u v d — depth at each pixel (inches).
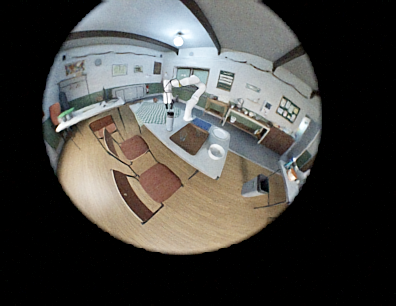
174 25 39.45
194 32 49.99
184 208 18.70
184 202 21.98
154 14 20.63
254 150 55.88
